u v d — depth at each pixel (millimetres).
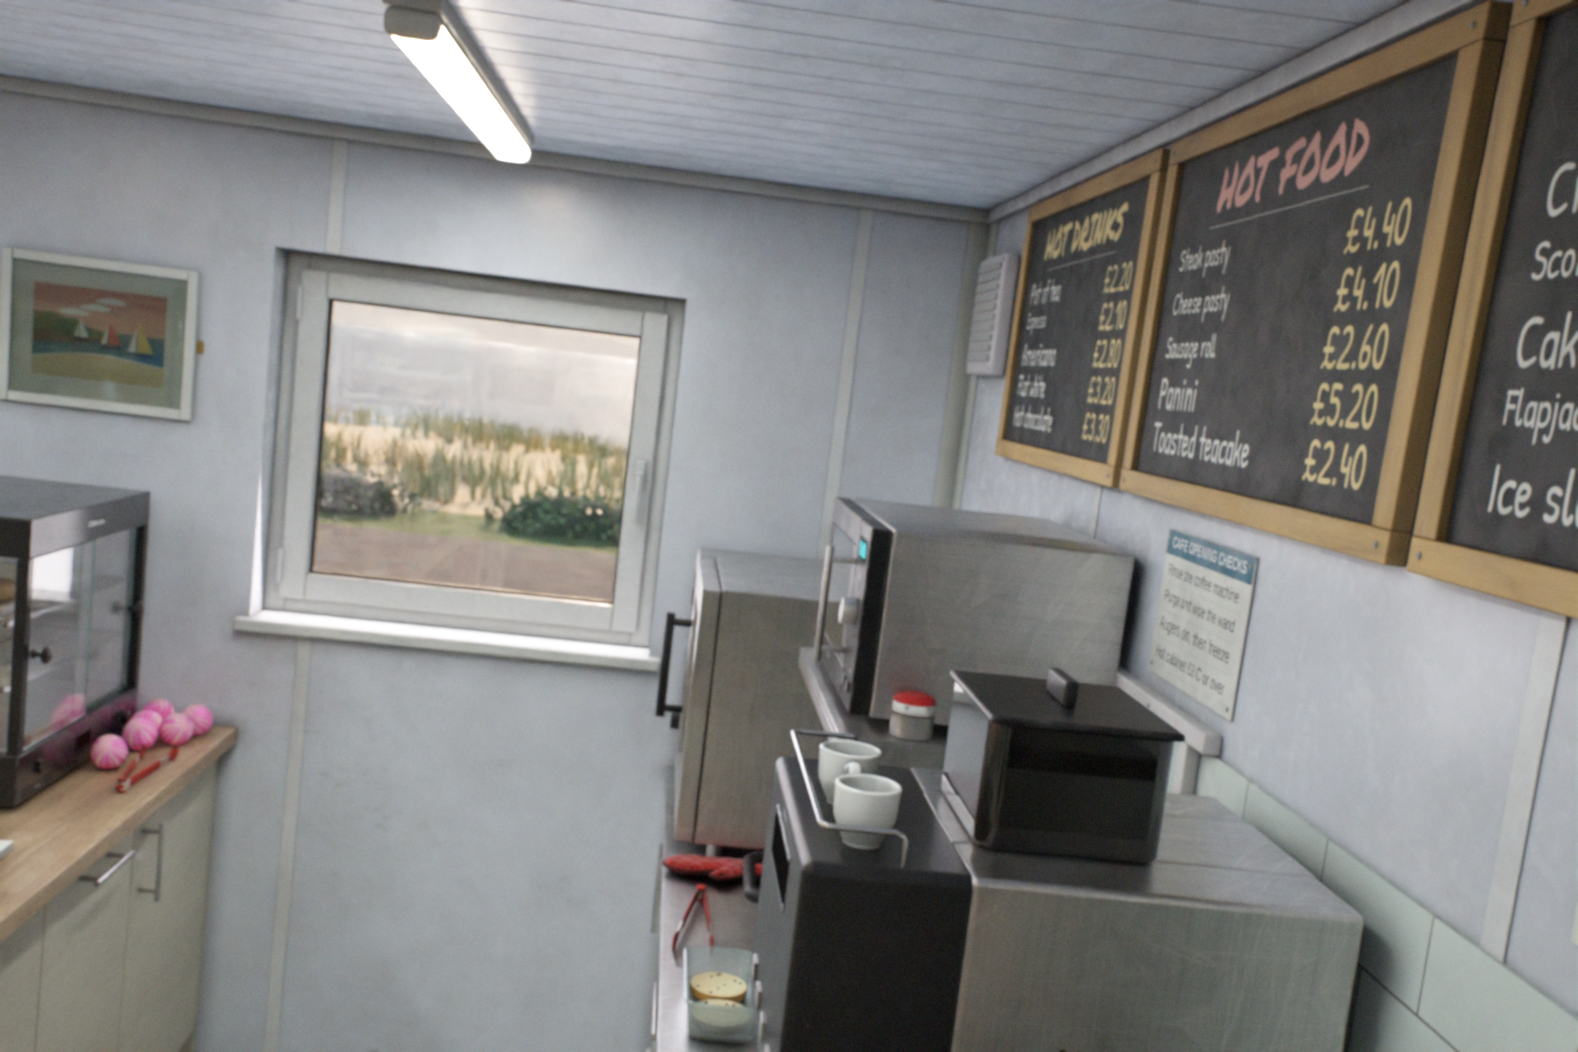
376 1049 3599
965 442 3432
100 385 3329
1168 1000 1293
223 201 3302
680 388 3429
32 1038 2562
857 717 2129
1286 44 1685
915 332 3449
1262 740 1639
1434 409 1352
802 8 1766
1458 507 1269
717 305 3408
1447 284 1334
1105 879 1306
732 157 3062
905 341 3450
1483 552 1209
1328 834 1465
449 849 3543
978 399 3353
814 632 2838
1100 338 2388
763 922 1537
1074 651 2087
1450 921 1240
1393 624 1382
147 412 3335
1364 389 1462
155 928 3152
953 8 1686
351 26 2204
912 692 2052
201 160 3287
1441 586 1307
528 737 3518
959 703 2086
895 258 3422
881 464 3487
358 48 2370
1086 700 1447
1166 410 2032
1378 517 1387
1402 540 1364
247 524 3403
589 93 2513
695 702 2841
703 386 3432
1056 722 1333
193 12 2258
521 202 3346
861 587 2081
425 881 3550
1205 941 1287
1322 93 1620
